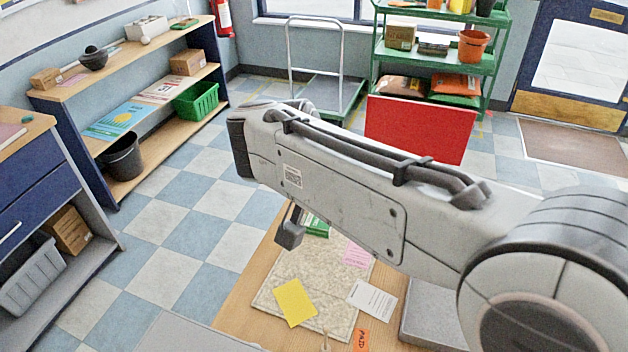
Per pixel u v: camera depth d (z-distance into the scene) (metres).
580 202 0.102
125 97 2.225
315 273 0.769
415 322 0.675
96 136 1.895
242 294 0.734
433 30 2.740
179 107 2.608
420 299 0.714
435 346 0.617
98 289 1.585
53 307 1.411
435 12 2.142
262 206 2.026
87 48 1.648
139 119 2.029
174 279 1.640
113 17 1.975
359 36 2.891
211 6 2.797
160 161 2.290
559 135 2.577
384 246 0.151
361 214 0.158
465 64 2.373
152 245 1.804
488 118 2.783
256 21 3.094
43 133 1.205
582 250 0.079
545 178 2.183
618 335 0.070
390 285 0.747
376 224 0.151
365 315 0.693
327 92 2.809
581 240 0.082
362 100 3.043
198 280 1.637
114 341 1.386
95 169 1.781
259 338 0.658
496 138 2.553
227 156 2.420
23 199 1.172
